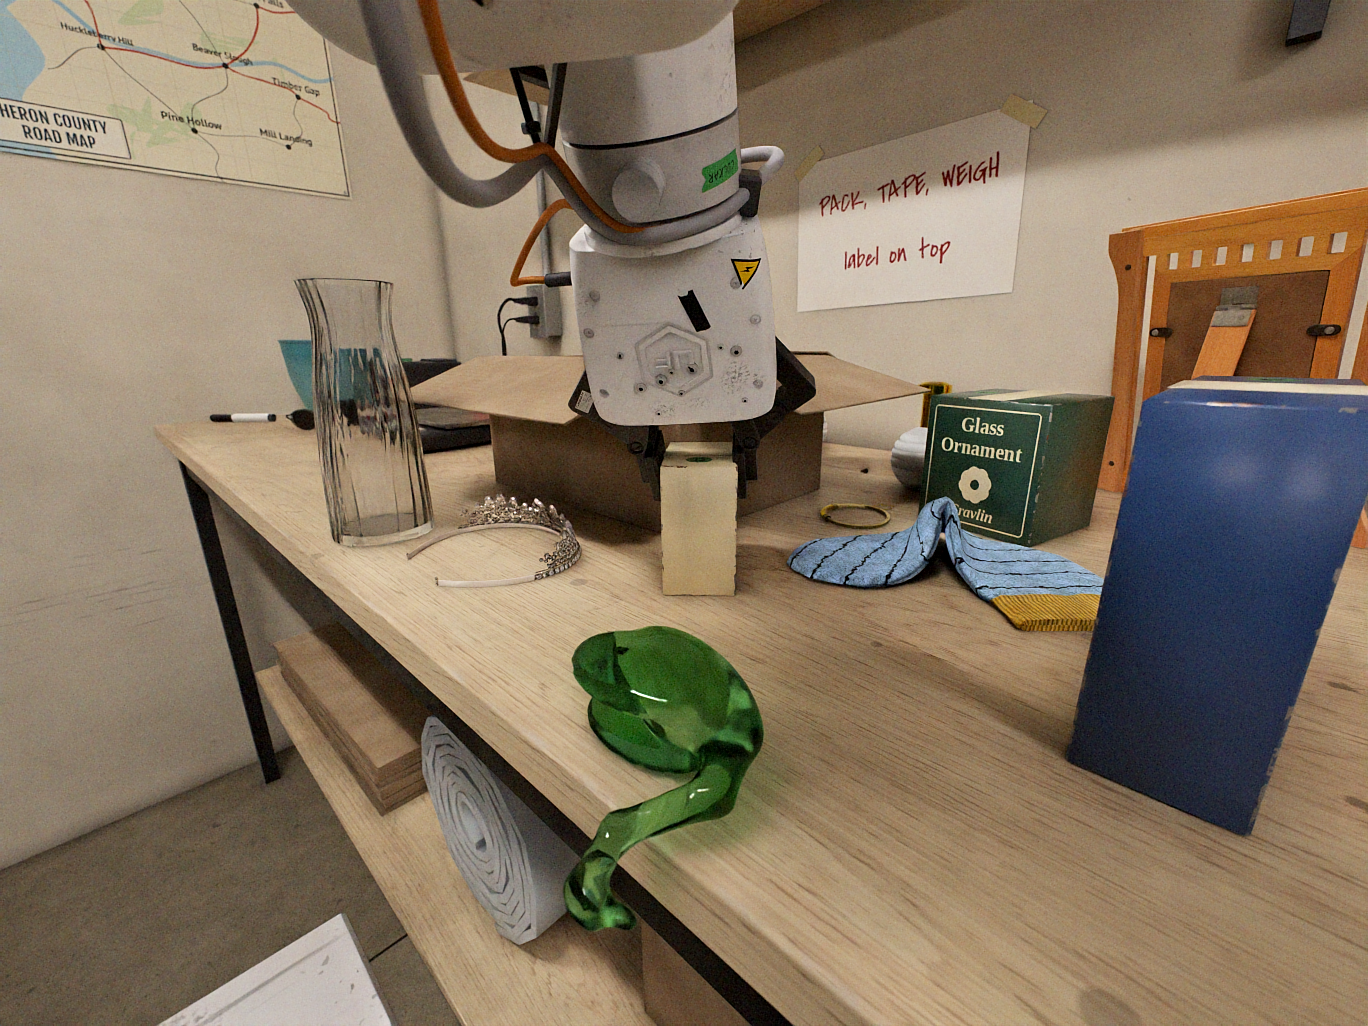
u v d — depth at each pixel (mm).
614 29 136
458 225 1542
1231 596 178
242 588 1444
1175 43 557
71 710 1262
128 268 1194
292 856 1253
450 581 391
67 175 1111
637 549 456
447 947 760
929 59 703
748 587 384
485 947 759
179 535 1336
